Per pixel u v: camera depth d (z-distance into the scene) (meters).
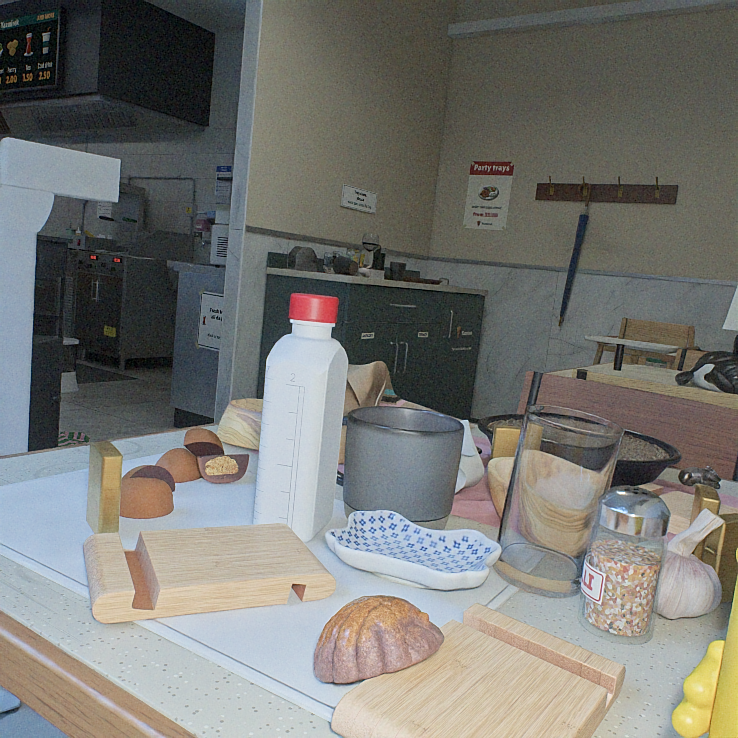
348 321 3.180
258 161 3.266
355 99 3.790
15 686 0.334
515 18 4.199
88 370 5.411
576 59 4.093
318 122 3.571
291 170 3.461
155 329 5.734
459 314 4.082
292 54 3.339
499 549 0.443
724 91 3.675
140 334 5.619
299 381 0.461
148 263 5.575
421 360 3.795
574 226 4.147
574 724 0.284
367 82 3.853
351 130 3.804
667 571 0.413
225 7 5.086
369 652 0.297
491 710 0.286
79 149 6.778
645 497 0.387
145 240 5.517
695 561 0.425
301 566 0.401
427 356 3.844
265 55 3.197
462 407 4.315
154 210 6.215
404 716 0.275
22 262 1.284
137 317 5.569
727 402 1.228
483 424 0.772
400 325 3.558
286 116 3.372
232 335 3.331
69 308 5.816
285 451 0.468
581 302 4.146
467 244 4.539
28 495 0.514
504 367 4.438
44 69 5.161
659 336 3.703
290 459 0.468
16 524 0.460
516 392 4.401
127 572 0.371
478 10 4.418
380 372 0.886
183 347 3.826
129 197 6.189
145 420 3.988
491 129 4.409
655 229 3.897
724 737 0.225
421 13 4.180
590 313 4.120
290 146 3.428
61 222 6.999
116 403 4.350
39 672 0.321
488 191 4.437
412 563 0.413
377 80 3.926
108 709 0.293
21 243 1.277
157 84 5.319
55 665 0.316
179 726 0.284
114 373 5.399
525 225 4.315
